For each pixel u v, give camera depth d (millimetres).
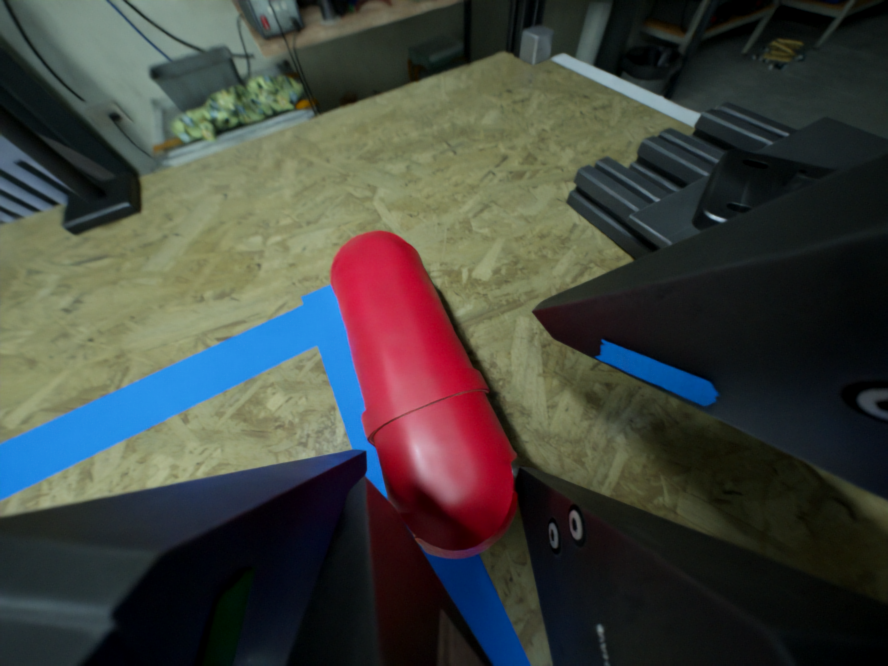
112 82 1159
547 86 343
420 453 96
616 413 159
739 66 2015
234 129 947
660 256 57
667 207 181
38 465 171
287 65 1167
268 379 186
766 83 1883
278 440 167
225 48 1024
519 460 152
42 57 1047
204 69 953
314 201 272
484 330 191
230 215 272
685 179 215
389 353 115
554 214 238
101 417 182
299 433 168
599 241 220
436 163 286
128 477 164
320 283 222
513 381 172
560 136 291
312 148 318
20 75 935
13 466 172
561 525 73
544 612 79
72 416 184
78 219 268
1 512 160
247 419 174
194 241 258
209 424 175
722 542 51
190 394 185
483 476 92
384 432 104
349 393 177
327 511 78
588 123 298
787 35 2180
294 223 259
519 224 236
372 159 298
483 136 302
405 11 870
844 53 1986
